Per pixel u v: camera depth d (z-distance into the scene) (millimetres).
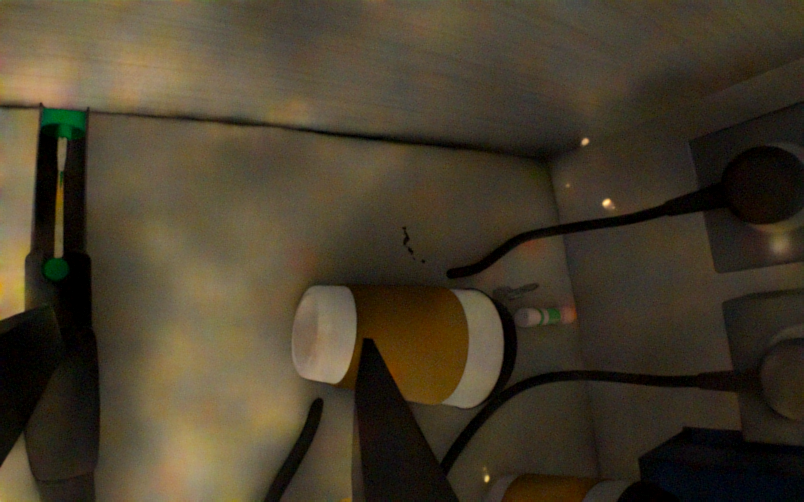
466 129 324
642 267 354
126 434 193
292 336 236
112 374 195
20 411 71
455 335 224
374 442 53
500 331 236
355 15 183
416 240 300
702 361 318
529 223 364
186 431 207
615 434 375
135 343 203
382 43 206
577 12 198
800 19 214
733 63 261
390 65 226
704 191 244
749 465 237
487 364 230
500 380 235
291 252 252
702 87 293
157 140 224
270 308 240
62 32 161
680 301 331
